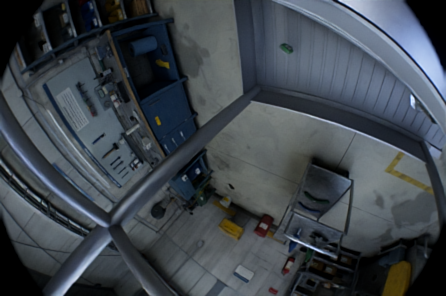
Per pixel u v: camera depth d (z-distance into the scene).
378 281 1.001
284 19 0.230
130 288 2.383
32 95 0.709
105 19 1.111
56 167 1.212
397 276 0.635
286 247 3.004
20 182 0.674
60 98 1.066
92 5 0.711
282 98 0.342
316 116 0.269
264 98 0.351
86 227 1.729
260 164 2.258
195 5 1.111
